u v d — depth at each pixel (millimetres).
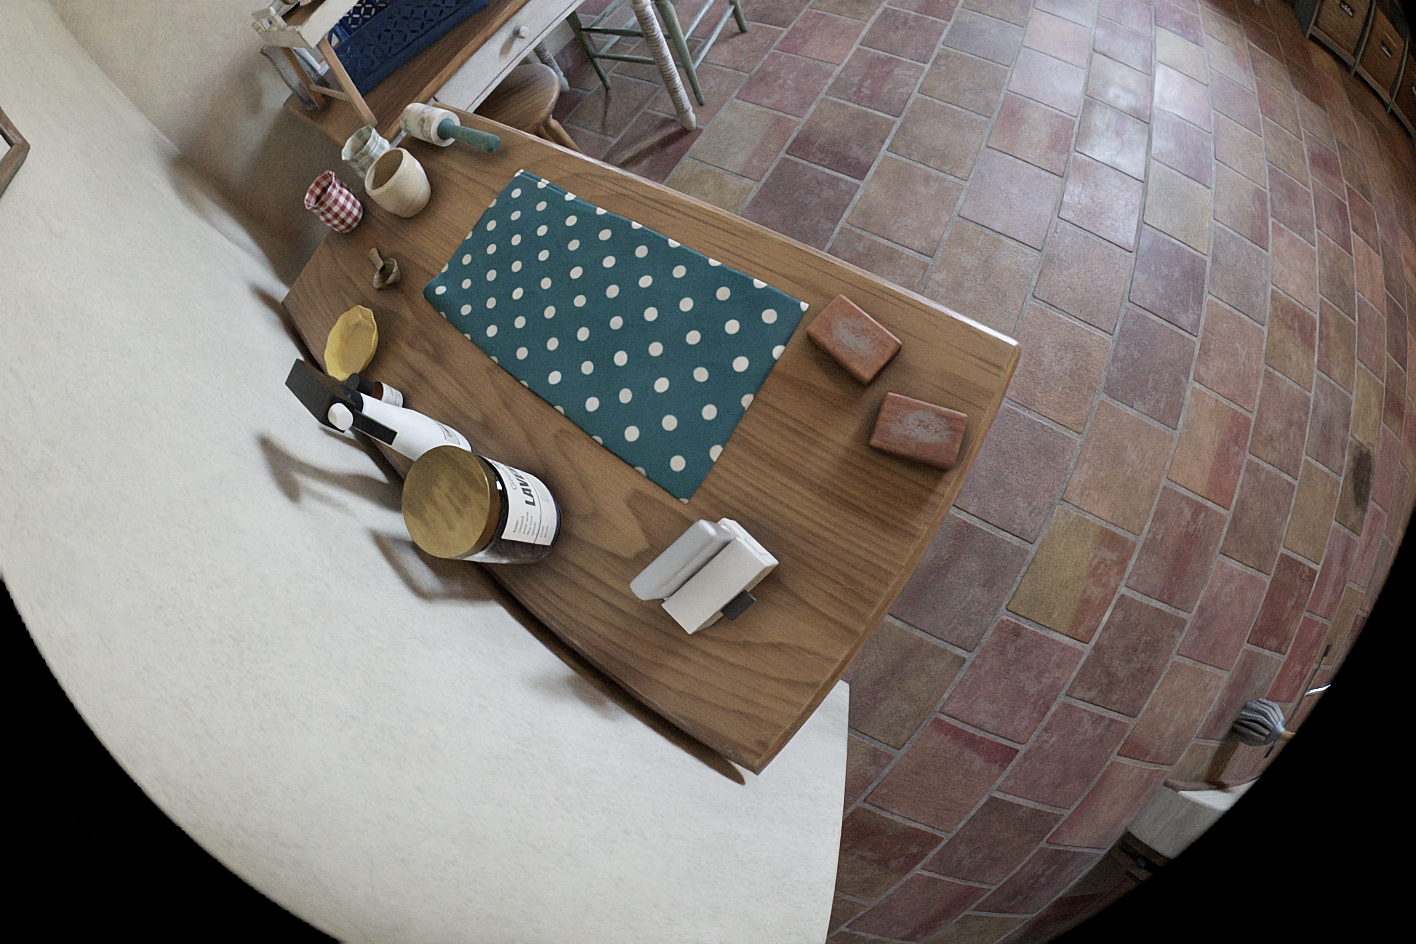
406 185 654
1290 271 903
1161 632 684
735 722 332
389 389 536
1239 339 911
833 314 464
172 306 390
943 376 429
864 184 1441
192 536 187
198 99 937
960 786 672
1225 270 1001
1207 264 1031
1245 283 960
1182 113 1248
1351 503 504
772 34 1829
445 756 185
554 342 541
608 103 1862
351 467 476
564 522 452
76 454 133
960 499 1010
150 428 224
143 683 74
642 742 317
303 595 234
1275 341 856
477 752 205
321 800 99
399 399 546
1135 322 1048
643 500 446
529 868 128
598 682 389
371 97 948
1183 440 876
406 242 680
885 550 375
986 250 1256
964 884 490
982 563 928
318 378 347
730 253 540
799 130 1586
